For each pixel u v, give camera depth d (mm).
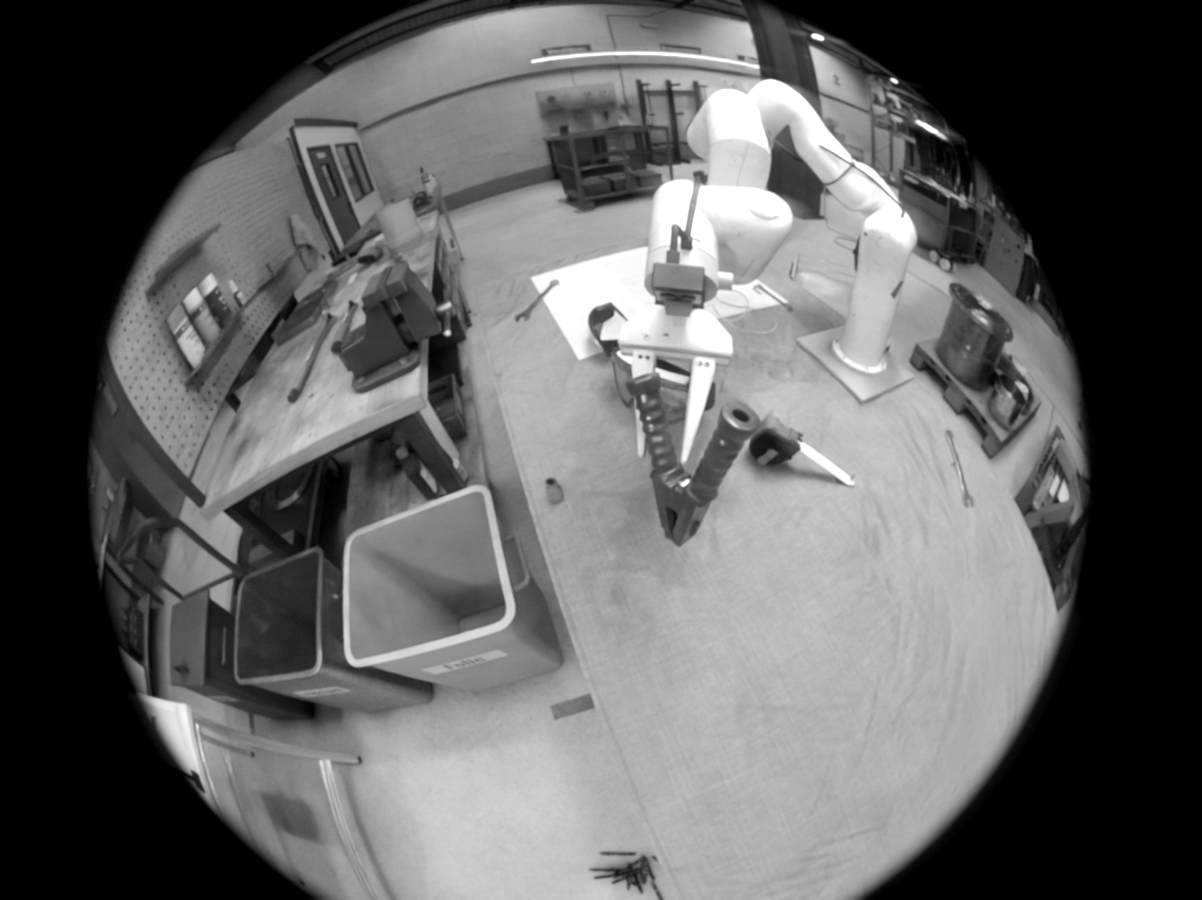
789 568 444
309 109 2754
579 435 634
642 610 449
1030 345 1676
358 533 834
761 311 778
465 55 3217
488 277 3036
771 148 379
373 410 677
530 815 855
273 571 819
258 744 567
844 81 3805
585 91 4368
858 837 205
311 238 1352
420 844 774
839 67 3391
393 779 935
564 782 917
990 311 1093
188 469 600
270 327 1522
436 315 726
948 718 255
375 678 840
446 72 3407
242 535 1423
